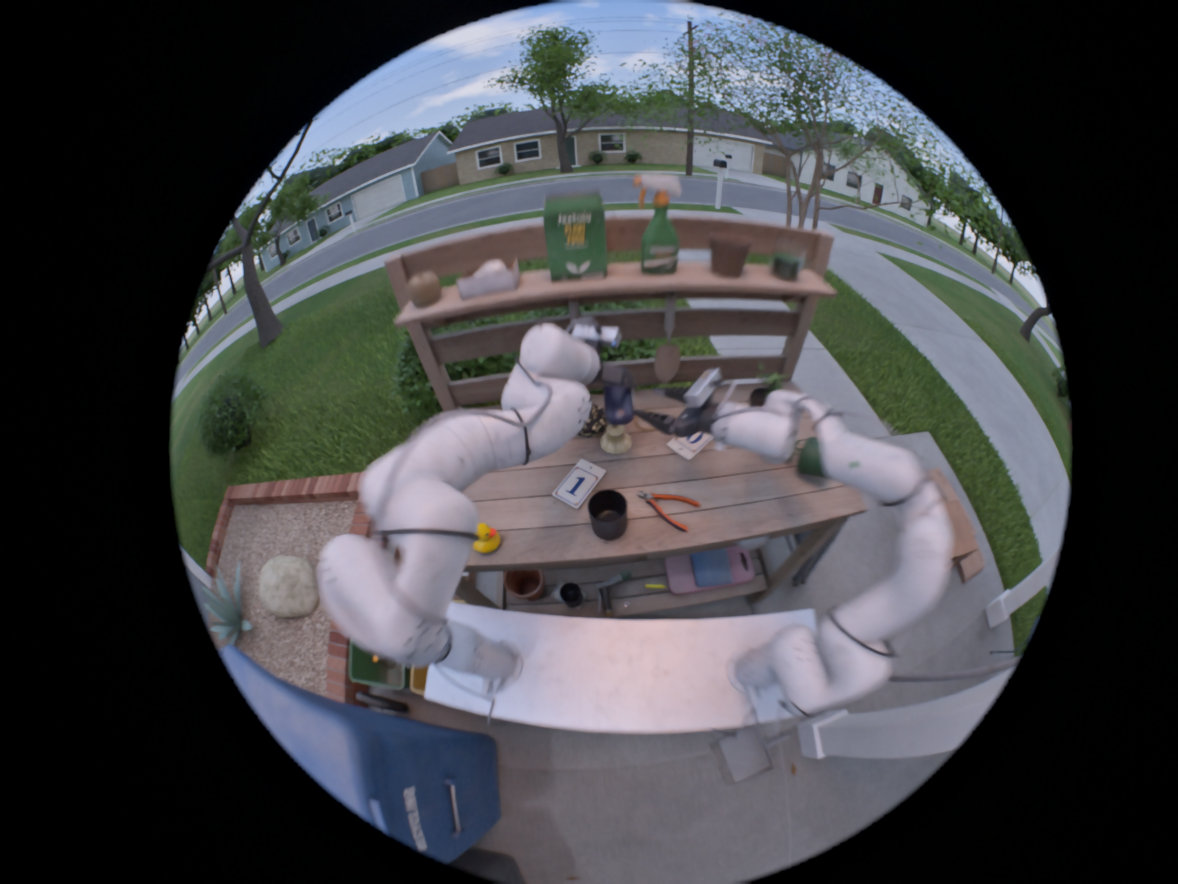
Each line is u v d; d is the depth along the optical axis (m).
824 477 0.772
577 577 1.349
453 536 0.293
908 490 0.386
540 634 0.786
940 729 0.342
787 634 0.503
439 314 0.656
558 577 1.348
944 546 0.305
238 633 0.934
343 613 0.295
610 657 0.750
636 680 0.711
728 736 1.057
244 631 1.002
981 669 0.330
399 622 0.255
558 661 0.742
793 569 1.116
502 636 0.777
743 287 0.695
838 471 0.488
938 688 0.961
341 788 0.222
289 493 1.630
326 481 1.701
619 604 1.275
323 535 1.561
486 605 1.057
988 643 0.990
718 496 0.815
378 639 0.253
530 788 0.923
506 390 0.507
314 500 1.691
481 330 0.852
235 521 1.528
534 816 0.824
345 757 0.290
